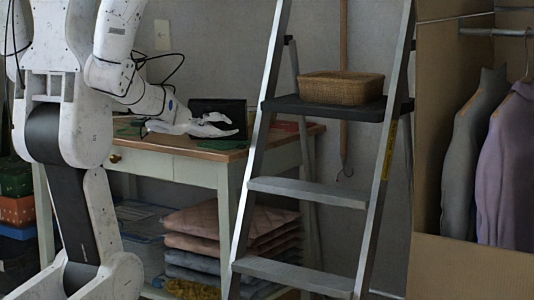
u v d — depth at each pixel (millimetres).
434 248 1979
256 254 2522
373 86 2164
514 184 2012
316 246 2561
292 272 2143
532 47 2257
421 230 2049
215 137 2478
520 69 2290
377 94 2194
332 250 2839
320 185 2175
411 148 2217
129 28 1772
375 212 2025
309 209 2522
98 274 2042
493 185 1894
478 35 2079
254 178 2267
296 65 2338
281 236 2656
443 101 2070
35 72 1922
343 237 2800
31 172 3033
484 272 1905
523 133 2048
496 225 1975
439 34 2004
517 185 2027
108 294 2019
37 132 1901
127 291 2092
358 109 2075
